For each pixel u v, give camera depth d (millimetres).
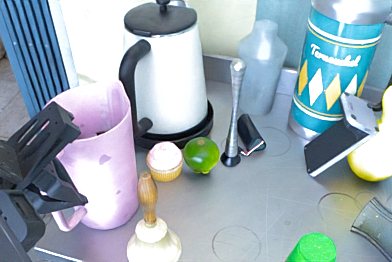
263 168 702
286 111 788
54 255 622
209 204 661
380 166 616
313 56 613
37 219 318
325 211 647
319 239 490
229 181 687
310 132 722
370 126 586
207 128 735
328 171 695
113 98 566
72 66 1024
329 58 593
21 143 370
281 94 820
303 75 657
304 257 478
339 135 648
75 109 563
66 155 501
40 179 383
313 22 579
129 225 643
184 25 572
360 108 604
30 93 1402
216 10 754
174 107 669
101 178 539
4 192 300
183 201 666
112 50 912
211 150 647
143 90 649
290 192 670
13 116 1991
